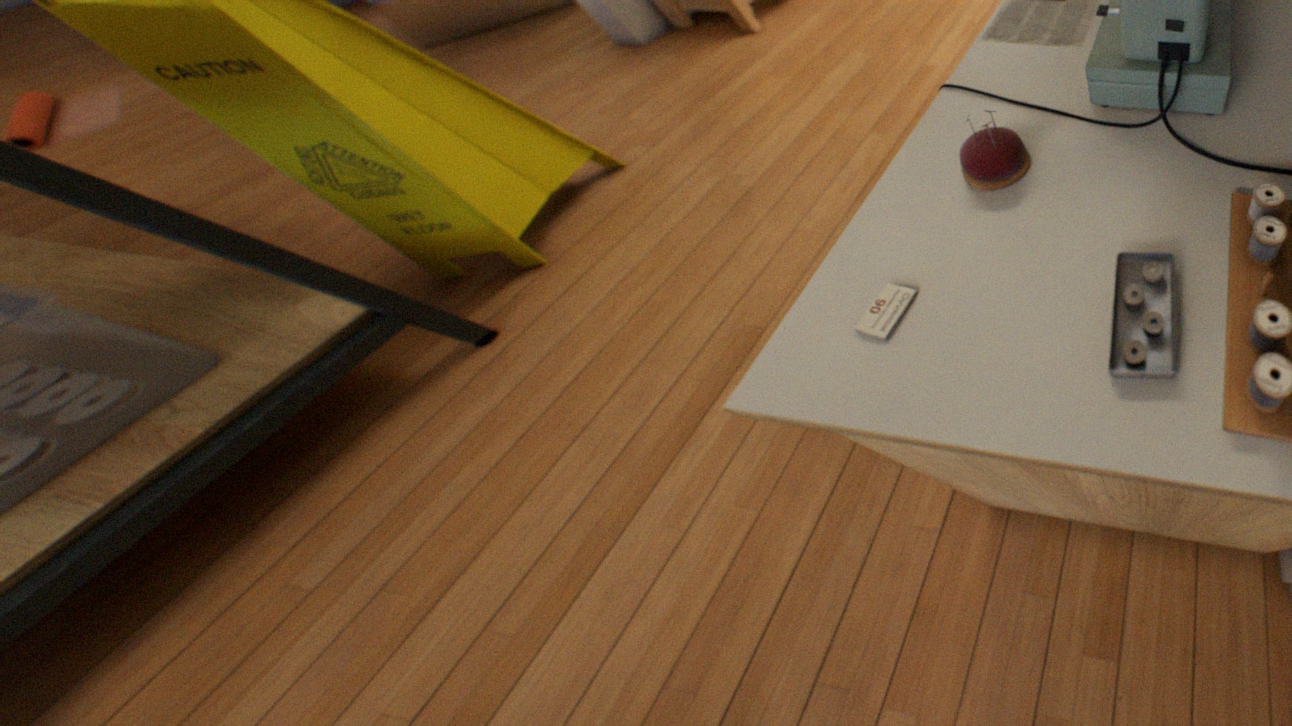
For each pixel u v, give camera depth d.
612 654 0.801
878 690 0.769
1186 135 0.611
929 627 0.819
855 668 0.786
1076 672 0.780
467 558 0.892
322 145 1.050
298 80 0.976
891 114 1.785
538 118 1.374
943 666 0.787
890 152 1.642
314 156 1.061
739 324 1.210
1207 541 0.860
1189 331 0.429
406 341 1.190
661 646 0.807
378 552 0.900
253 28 0.931
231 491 0.972
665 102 1.854
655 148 1.672
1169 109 0.629
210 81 0.946
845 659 0.794
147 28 0.880
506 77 1.987
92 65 2.093
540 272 1.325
